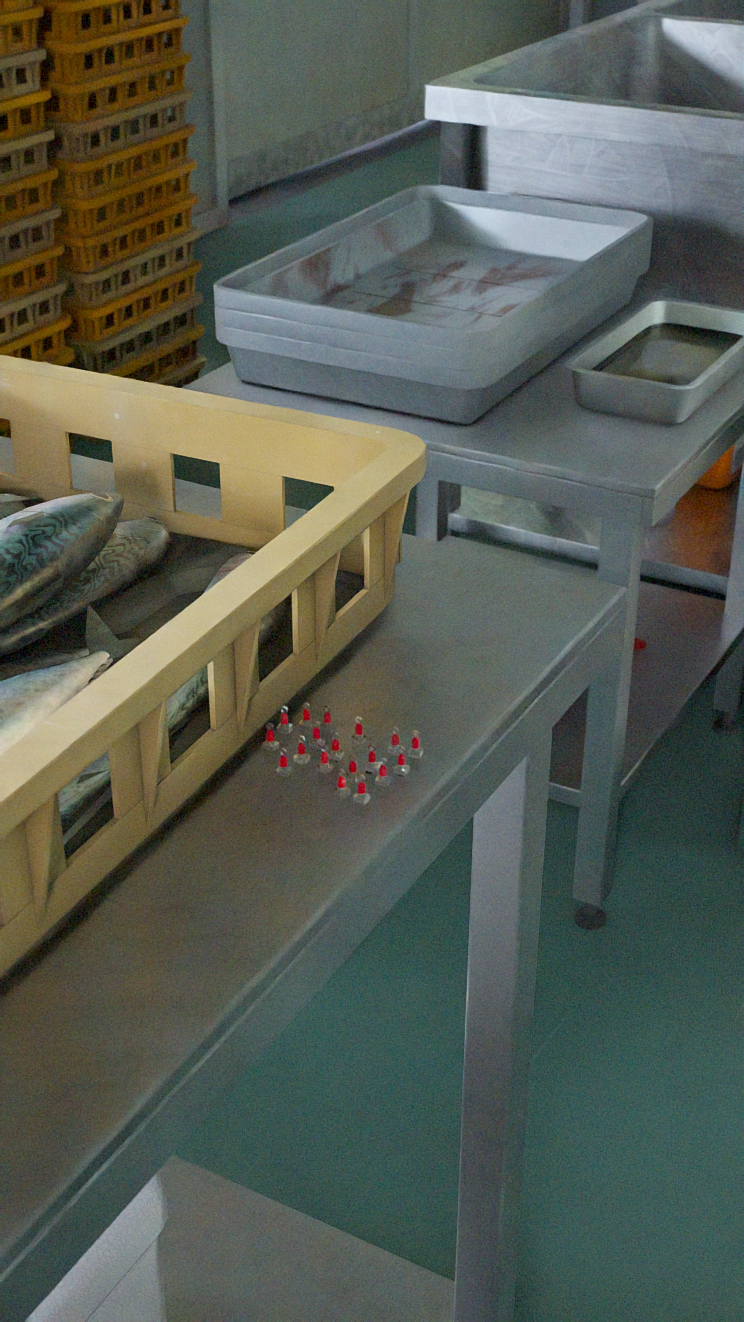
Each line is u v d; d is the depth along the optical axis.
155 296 3.486
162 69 3.291
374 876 0.810
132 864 0.797
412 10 5.803
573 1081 1.864
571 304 2.017
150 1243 1.204
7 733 0.757
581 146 2.347
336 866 0.796
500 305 2.129
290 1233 1.426
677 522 2.664
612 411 1.924
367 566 0.974
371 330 1.869
